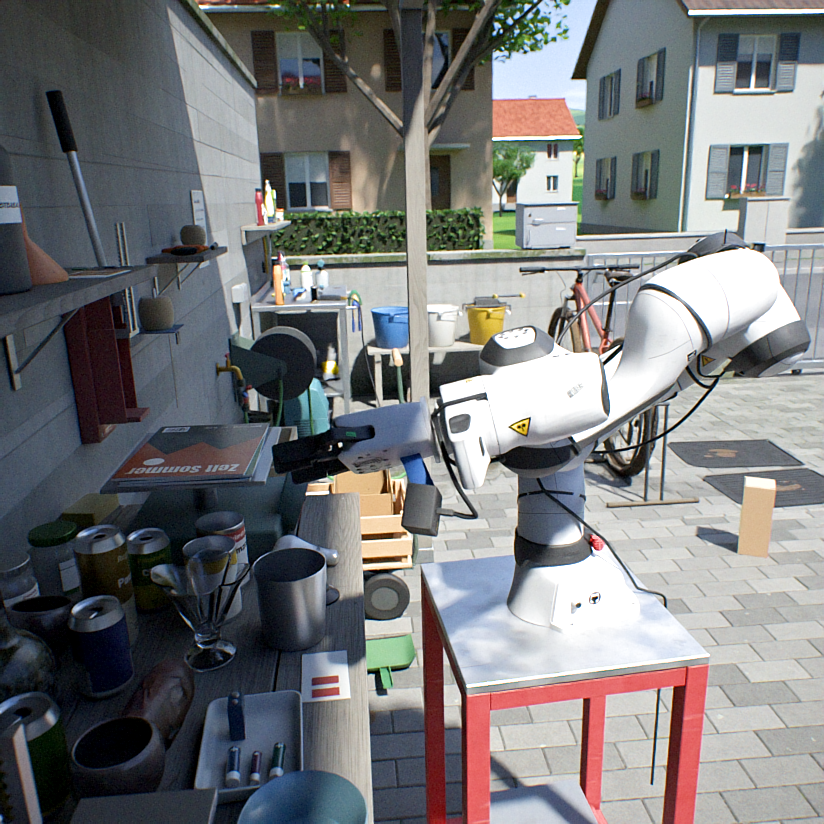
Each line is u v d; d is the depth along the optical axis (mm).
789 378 5856
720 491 3688
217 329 3310
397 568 2768
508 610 1277
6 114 1333
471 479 740
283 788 723
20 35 1407
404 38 2514
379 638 2529
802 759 1949
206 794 591
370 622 2636
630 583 1354
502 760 1974
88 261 1716
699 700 1160
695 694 1155
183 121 2809
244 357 3618
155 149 2371
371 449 763
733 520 3369
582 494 1207
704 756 1968
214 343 3222
